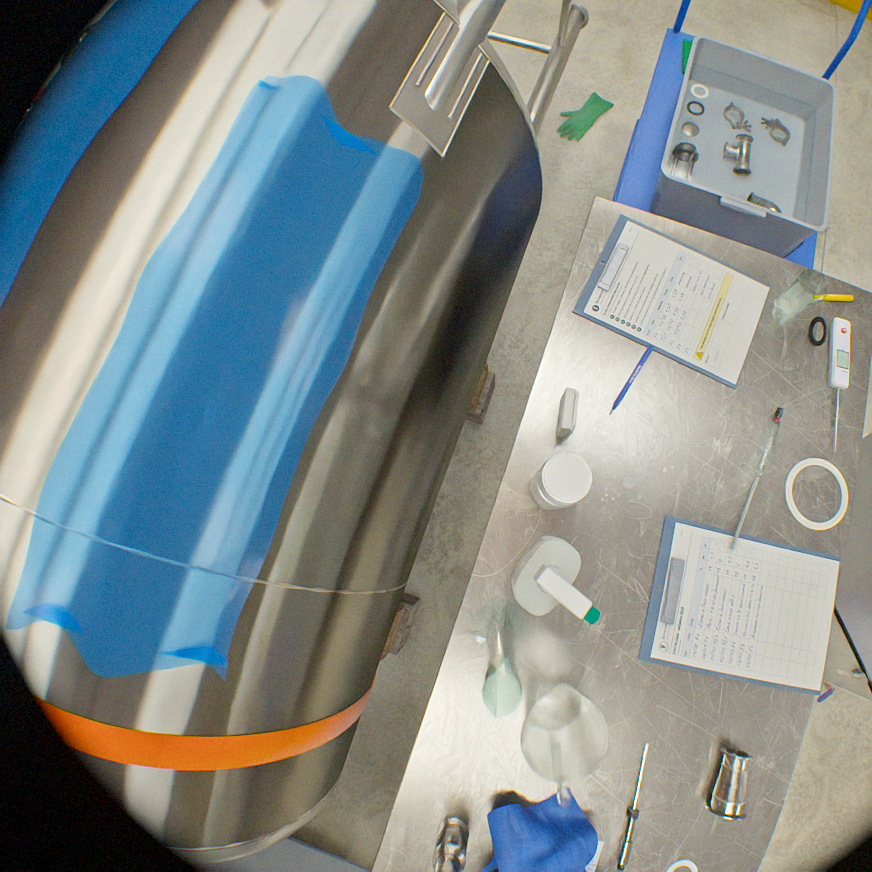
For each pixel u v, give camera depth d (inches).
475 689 28.22
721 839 26.09
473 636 28.98
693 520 31.00
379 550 30.30
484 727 27.68
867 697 48.90
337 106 25.27
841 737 58.61
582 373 33.26
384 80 26.80
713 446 32.23
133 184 20.79
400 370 29.09
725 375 33.34
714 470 31.83
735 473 31.81
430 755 27.19
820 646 29.00
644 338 33.86
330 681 28.07
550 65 65.79
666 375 33.37
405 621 55.91
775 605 29.62
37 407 18.35
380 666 60.15
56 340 18.94
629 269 35.16
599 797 26.77
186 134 21.86
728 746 27.58
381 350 27.76
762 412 32.89
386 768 57.02
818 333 34.49
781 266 35.77
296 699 25.63
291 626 24.88
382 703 59.02
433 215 29.70
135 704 19.20
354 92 25.81
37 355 18.59
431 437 33.32
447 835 24.68
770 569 30.18
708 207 44.83
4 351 18.19
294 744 25.76
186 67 22.31
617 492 31.33
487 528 30.57
